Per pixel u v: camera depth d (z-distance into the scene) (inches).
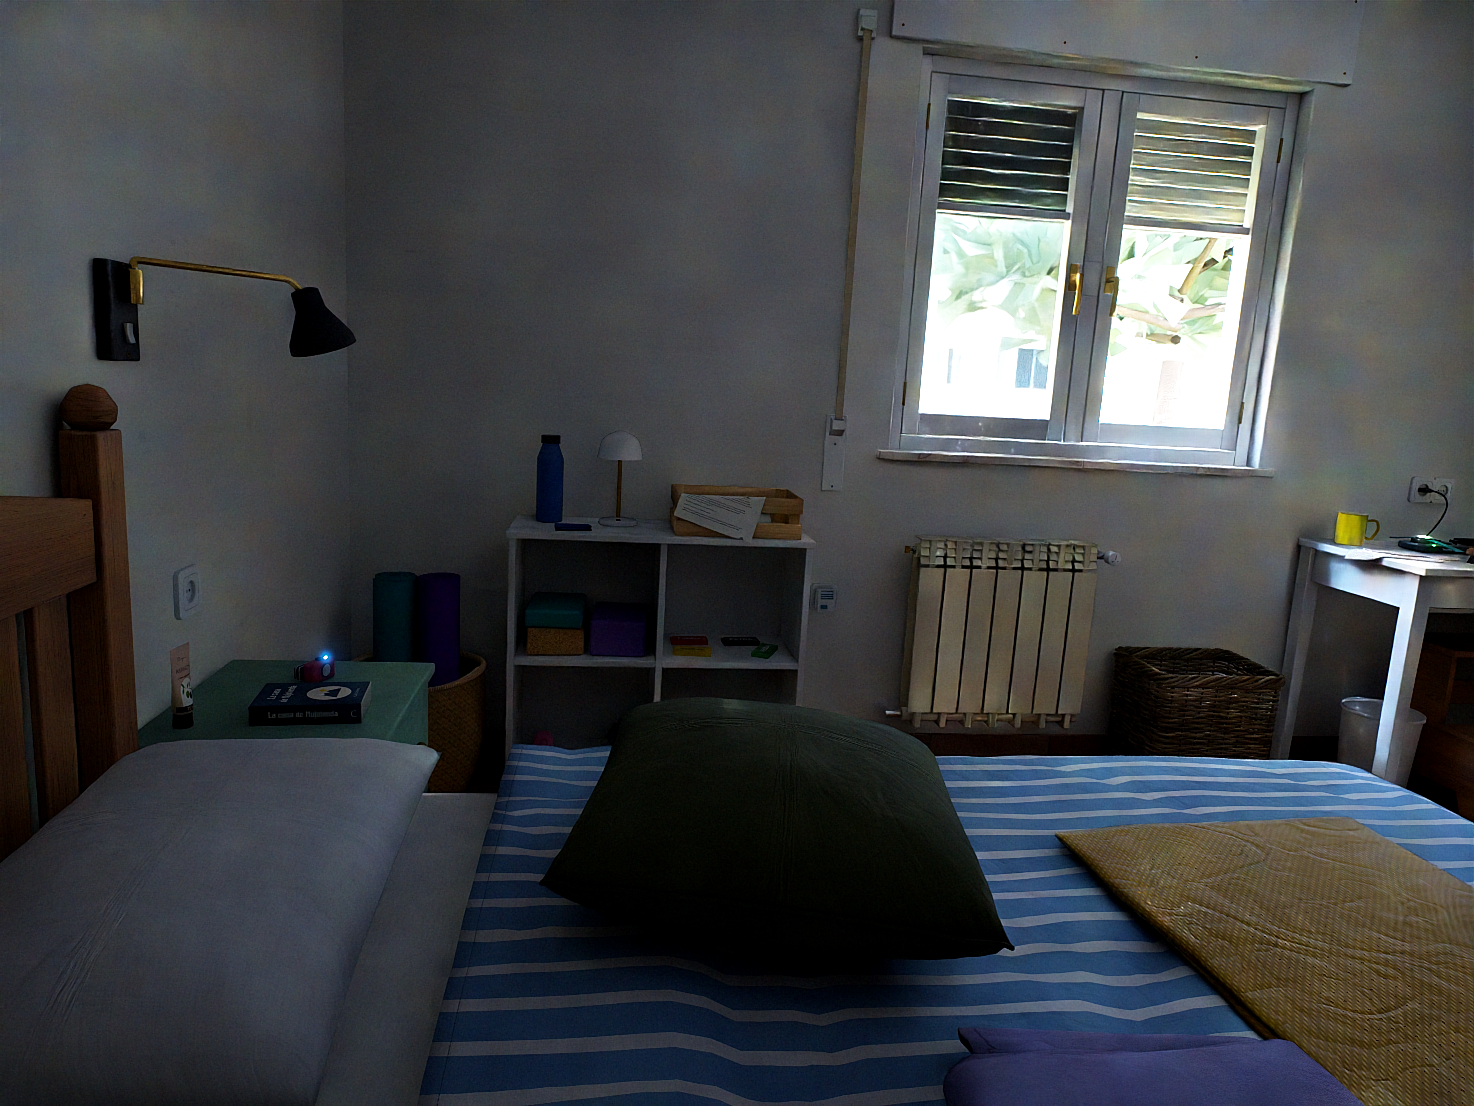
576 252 102.95
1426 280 115.93
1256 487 118.00
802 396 108.84
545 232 102.19
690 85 101.38
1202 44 106.57
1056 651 113.04
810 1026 33.27
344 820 40.18
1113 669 119.99
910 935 33.22
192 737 56.76
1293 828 48.93
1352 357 116.51
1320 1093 28.41
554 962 34.52
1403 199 113.71
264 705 58.94
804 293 106.80
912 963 37.35
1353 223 113.46
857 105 103.90
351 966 33.71
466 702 97.24
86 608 49.72
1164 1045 31.45
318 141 89.74
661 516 109.27
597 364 105.33
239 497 73.44
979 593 110.49
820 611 111.72
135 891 32.72
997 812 51.37
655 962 34.62
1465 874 47.04
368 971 37.49
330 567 98.29
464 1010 31.71
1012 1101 27.07
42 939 30.39
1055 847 47.66
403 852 46.76
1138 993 36.74
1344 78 109.30
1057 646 112.94
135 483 57.24
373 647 97.92
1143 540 117.36
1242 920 40.22
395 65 97.48
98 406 48.46
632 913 33.82
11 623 42.87
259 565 78.15
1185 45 106.35
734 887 33.42
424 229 100.61
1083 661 113.72
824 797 35.42
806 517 111.45
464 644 109.04
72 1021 28.01
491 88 98.99
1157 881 43.09
